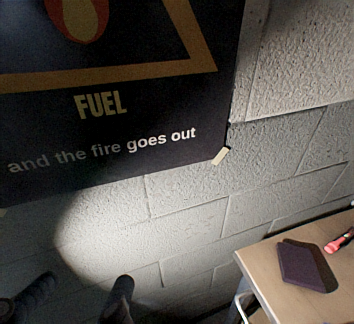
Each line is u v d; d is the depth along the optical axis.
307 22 0.305
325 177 0.630
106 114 0.284
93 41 0.230
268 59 0.319
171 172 0.395
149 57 0.259
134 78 0.268
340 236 0.612
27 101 0.244
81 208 0.376
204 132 0.361
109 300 0.122
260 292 0.517
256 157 0.458
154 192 0.416
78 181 0.335
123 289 0.132
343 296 0.509
